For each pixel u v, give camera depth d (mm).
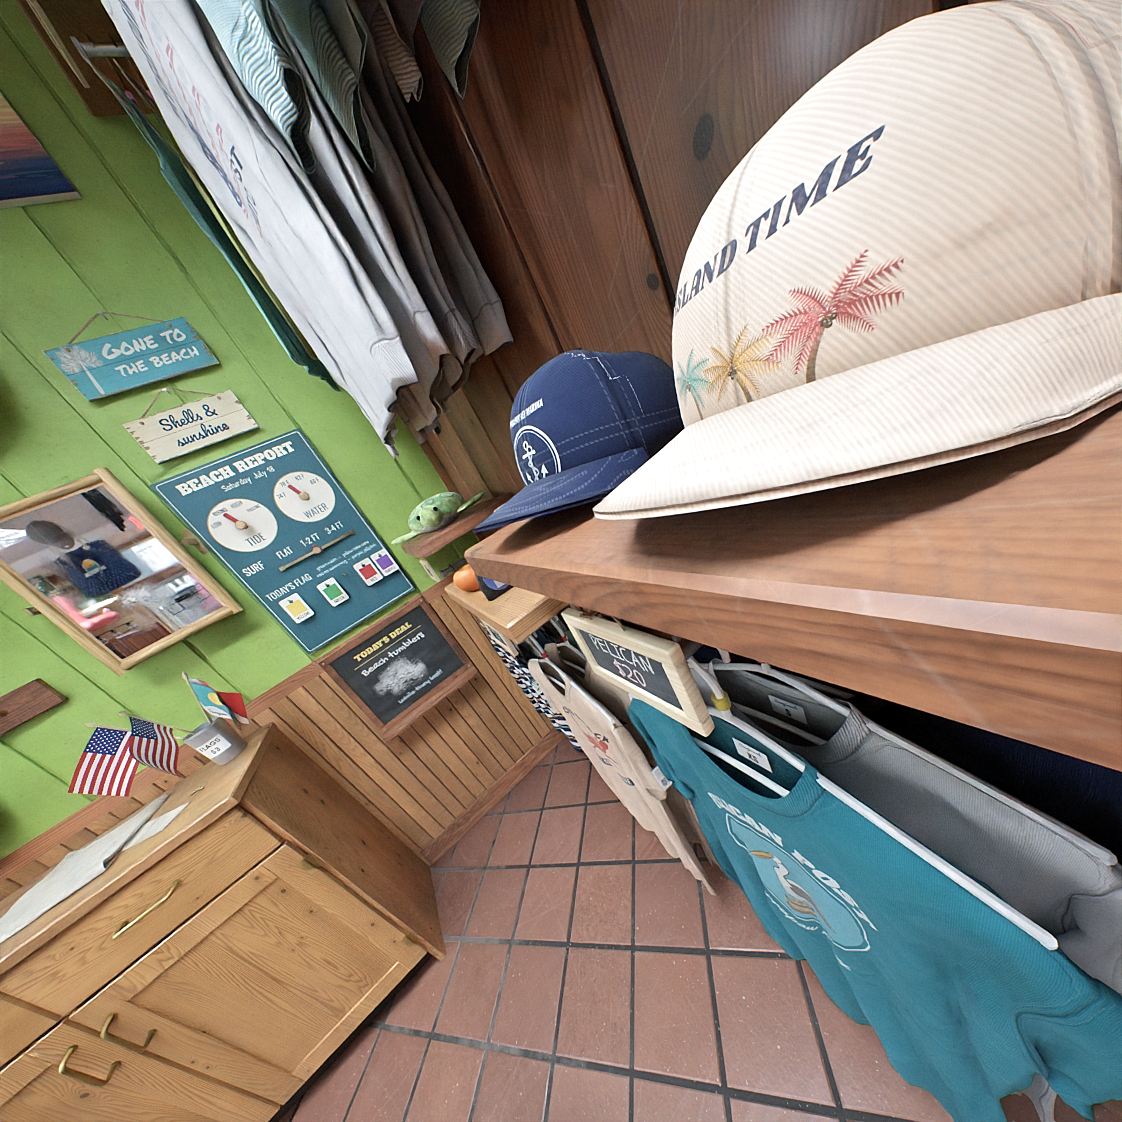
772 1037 731
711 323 138
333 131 364
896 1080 634
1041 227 88
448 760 1459
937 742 311
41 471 870
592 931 1023
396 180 406
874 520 101
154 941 772
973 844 270
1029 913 276
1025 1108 566
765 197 113
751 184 118
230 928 842
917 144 91
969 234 91
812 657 98
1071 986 189
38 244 835
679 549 145
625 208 345
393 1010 1085
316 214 377
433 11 311
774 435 105
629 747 658
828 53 211
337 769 1259
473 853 1420
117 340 896
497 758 1571
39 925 702
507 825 1458
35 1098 710
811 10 207
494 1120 808
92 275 878
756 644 113
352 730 1270
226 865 822
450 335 476
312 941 932
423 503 986
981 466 99
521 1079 842
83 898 713
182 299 958
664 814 794
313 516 1134
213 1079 855
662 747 484
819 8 205
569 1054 841
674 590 130
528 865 1277
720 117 260
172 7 311
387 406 532
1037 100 84
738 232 122
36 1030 698
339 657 1218
